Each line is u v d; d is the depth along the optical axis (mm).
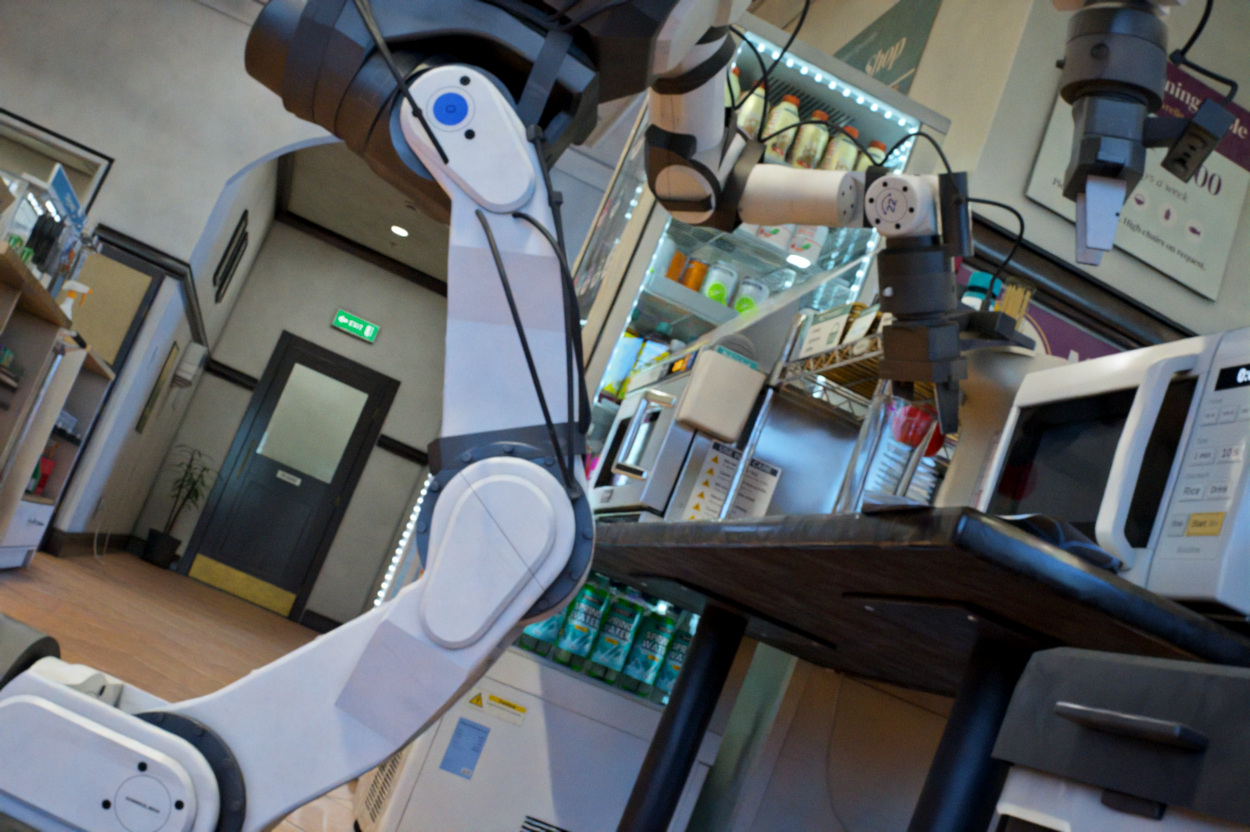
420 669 1096
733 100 1709
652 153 1661
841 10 4730
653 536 1796
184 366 9384
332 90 1217
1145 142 1158
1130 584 1062
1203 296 3102
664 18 1216
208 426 11560
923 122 2945
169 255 7522
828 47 4683
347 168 9882
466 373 1169
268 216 11231
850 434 2330
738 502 2270
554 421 1164
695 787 2697
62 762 1055
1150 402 1234
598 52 1232
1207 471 1165
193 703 1113
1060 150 3015
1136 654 1182
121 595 6681
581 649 2724
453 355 1171
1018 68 3027
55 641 1185
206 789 1065
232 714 1112
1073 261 3019
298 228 11875
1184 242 3080
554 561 1106
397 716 1108
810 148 2942
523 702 2627
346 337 11914
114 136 7515
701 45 1569
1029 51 3039
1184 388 1261
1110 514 1220
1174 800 642
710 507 2257
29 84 7416
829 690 2791
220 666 5382
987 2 3345
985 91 3113
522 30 1211
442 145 1167
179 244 7561
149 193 7540
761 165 1684
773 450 2293
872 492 1137
